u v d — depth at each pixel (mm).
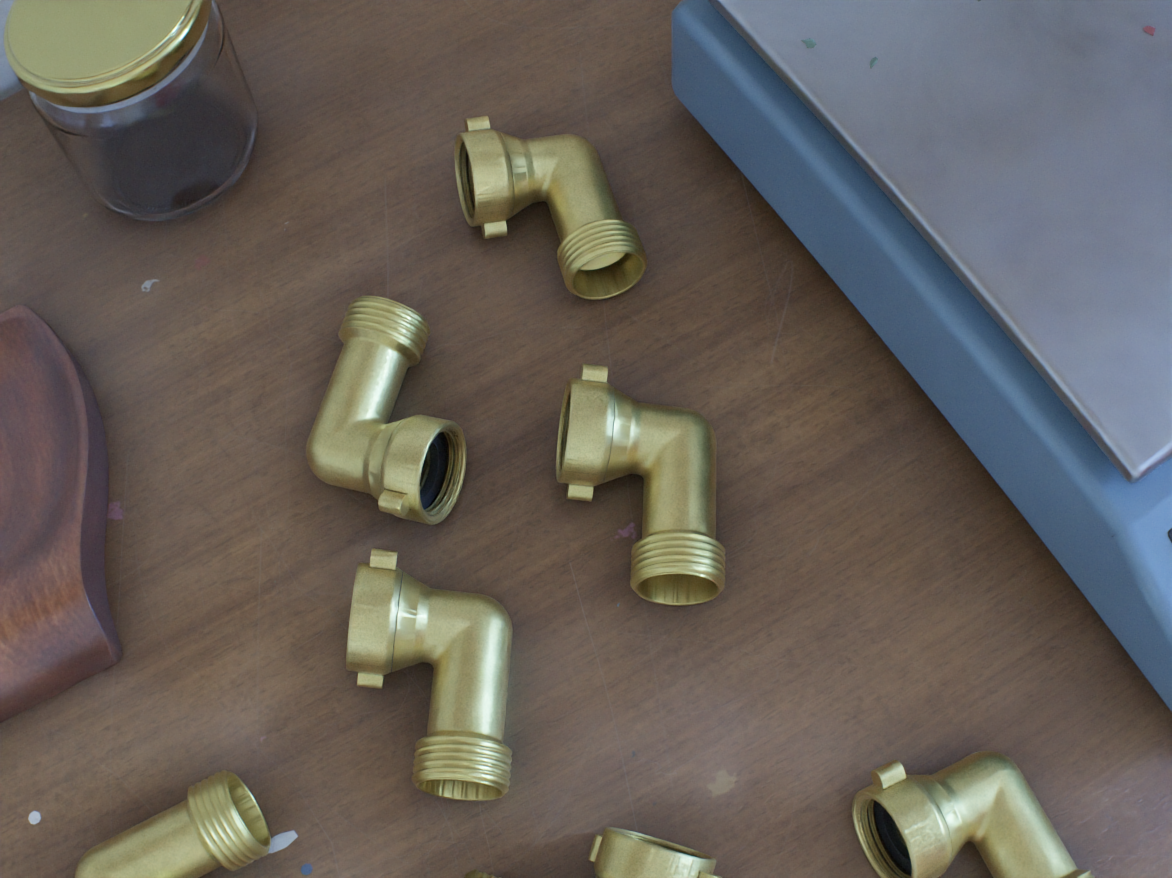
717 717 395
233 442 439
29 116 500
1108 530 357
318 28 507
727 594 410
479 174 439
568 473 406
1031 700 391
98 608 405
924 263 387
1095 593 382
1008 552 410
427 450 399
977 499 417
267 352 451
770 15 409
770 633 404
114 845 368
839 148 405
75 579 399
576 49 495
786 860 377
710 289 451
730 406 434
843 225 407
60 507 416
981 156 385
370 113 488
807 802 383
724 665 401
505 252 461
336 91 494
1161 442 346
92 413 433
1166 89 392
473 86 491
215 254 468
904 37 404
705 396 436
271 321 456
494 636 389
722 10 415
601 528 420
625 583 413
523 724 397
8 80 526
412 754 395
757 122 421
